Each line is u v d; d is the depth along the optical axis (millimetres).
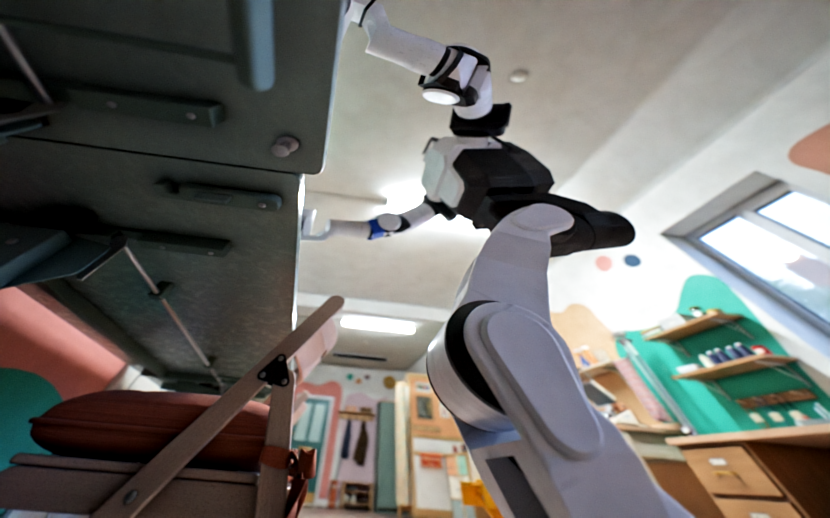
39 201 382
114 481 360
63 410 420
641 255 2560
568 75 2209
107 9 214
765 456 1323
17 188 366
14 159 330
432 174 833
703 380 1901
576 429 226
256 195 330
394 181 3092
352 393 7505
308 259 4310
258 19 162
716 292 2003
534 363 272
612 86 2247
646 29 1964
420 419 4563
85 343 848
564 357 281
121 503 334
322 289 4971
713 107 2152
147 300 594
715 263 2179
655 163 2515
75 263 334
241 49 169
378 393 7592
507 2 1904
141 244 400
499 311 325
